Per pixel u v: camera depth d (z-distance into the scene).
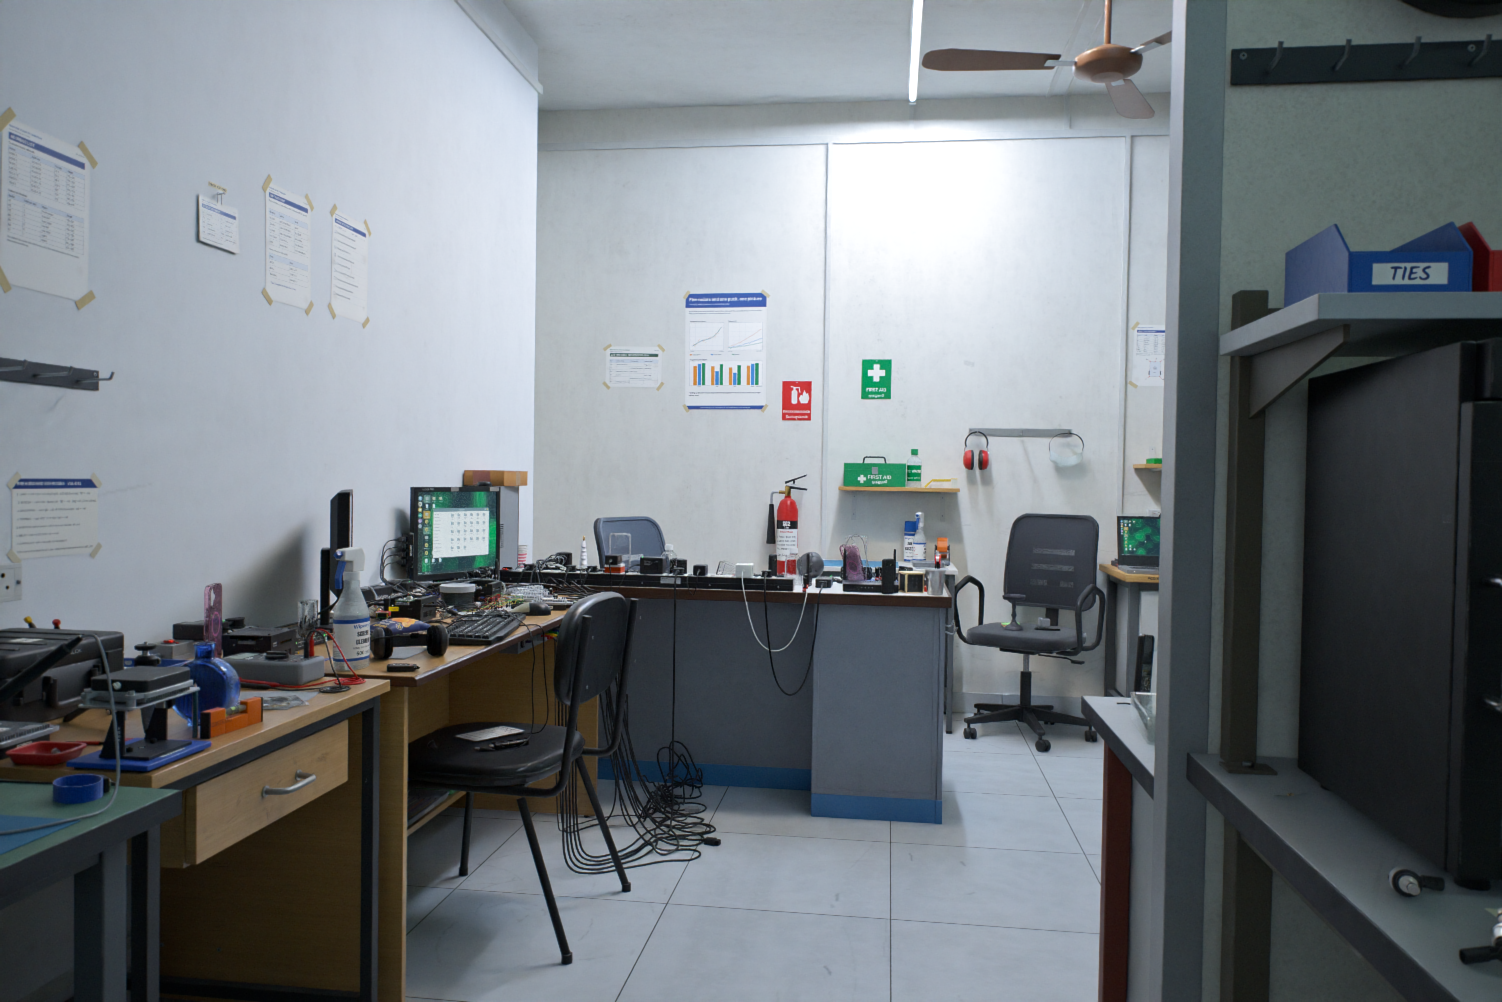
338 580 2.153
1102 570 5.131
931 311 5.316
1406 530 0.890
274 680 2.013
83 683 1.767
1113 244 5.194
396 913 2.158
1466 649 0.796
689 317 5.476
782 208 5.403
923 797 3.595
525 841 3.353
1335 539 1.031
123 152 2.193
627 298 5.518
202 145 2.442
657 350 5.502
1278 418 1.211
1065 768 4.310
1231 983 1.146
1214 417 1.216
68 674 1.734
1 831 1.141
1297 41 1.200
